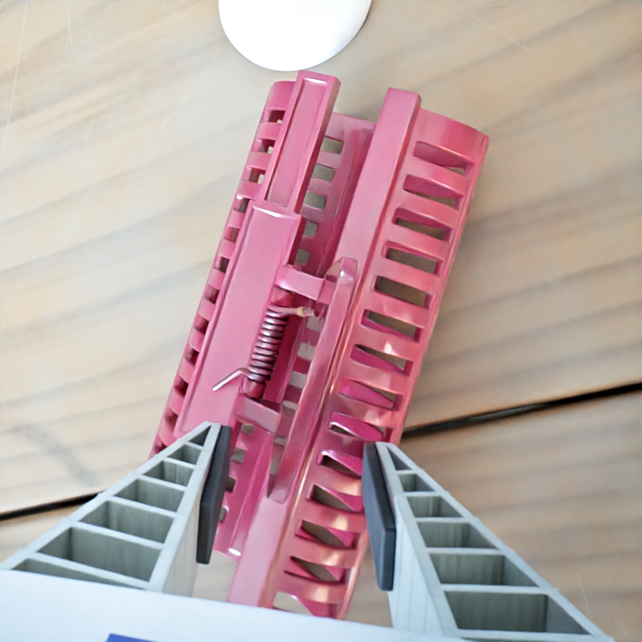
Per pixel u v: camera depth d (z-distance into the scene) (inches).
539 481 5.89
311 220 6.96
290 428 4.48
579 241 6.13
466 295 6.39
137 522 4.00
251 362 5.55
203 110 7.80
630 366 5.81
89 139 8.31
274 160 6.09
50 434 7.75
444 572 3.74
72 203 8.23
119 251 7.86
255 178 6.79
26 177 8.56
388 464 5.03
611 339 5.89
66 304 7.99
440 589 3.36
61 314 7.99
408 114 5.68
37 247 8.30
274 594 5.48
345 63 7.27
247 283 5.99
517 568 3.66
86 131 8.35
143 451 7.29
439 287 5.84
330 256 6.82
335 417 6.52
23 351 8.09
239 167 7.50
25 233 8.40
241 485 6.74
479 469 6.08
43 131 8.60
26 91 8.82
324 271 6.81
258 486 6.66
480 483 6.06
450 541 4.14
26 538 7.61
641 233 5.96
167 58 8.12
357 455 5.58
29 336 8.10
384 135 5.72
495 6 6.80
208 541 4.44
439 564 3.74
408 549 3.90
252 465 6.74
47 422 7.79
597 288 6.00
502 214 6.41
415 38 7.04
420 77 6.94
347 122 7.02
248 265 6.02
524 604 3.39
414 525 4.05
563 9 6.55
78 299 7.94
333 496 6.49
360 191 5.71
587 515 5.72
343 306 4.50
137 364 7.51
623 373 5.82
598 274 6.02
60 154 8.43
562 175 6.28
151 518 3.96
